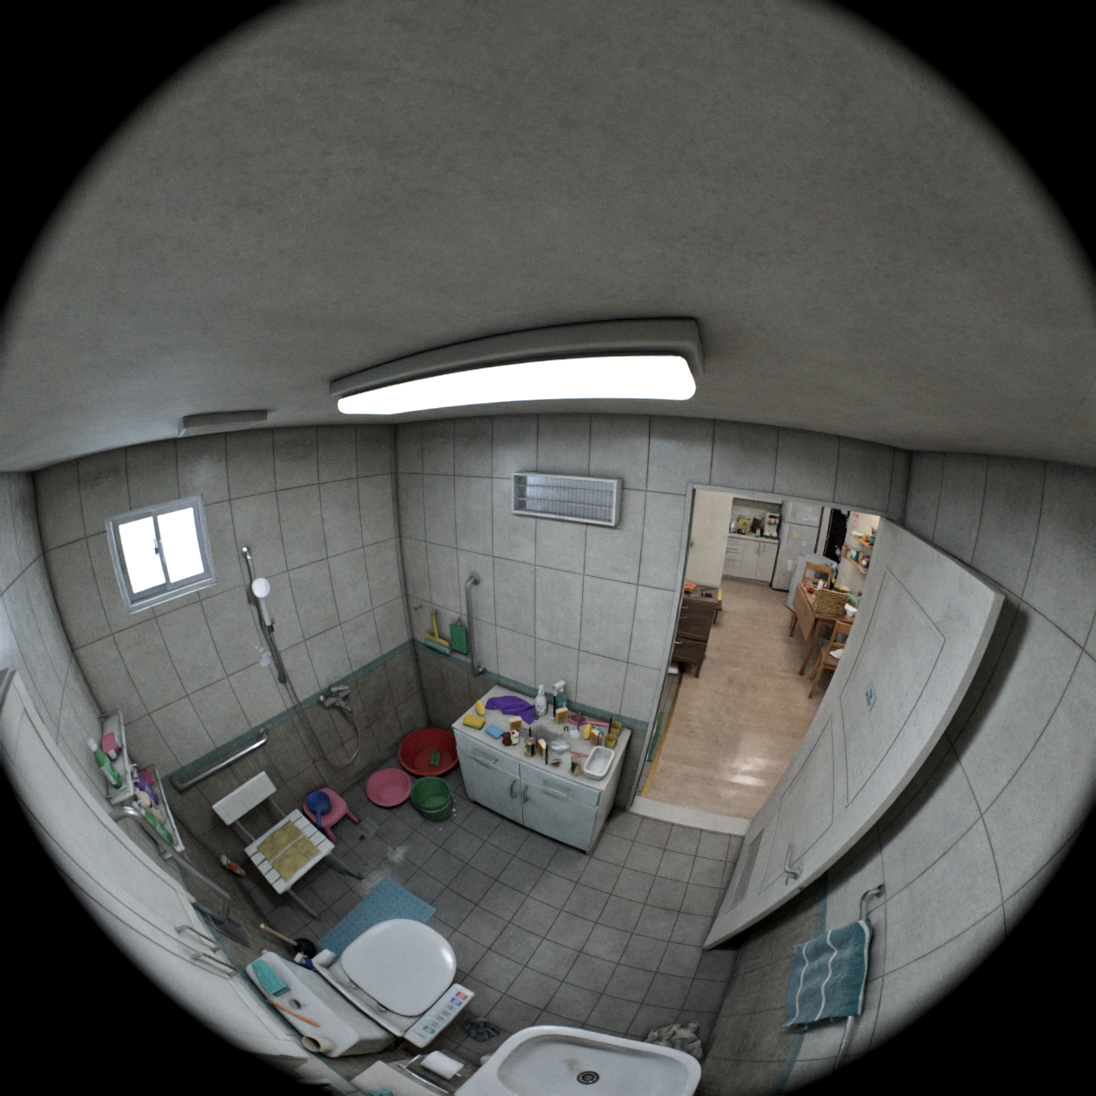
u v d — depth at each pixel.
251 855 0.743
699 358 0.326
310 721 1.518
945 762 0.361
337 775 1.652
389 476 1.953
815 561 4.144
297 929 0.616
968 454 0.492
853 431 0.792
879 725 0.603
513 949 0.871
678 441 1.268
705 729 2.498
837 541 4.696
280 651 1.374
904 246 0.073
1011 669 0.245
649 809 1.794
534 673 1.846
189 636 0.913
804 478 1.079
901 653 0.618
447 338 0.367
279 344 0.276
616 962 0.790
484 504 1.738
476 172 0.097
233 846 0.827
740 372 0.448
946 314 0.101
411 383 0.448
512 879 1.306
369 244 0.143
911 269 0.086
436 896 1.126
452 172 0.094
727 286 0.196
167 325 0.127
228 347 0.232
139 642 0.667
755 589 5.375
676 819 1.689
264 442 1.207
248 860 0.874
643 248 0.166
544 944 0.912
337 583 1.702
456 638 2.007
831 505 1.042
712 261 0.166
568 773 1.367
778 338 0.276
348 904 0.914
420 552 2.038
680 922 0.979
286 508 1.373
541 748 1.443
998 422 0.203
